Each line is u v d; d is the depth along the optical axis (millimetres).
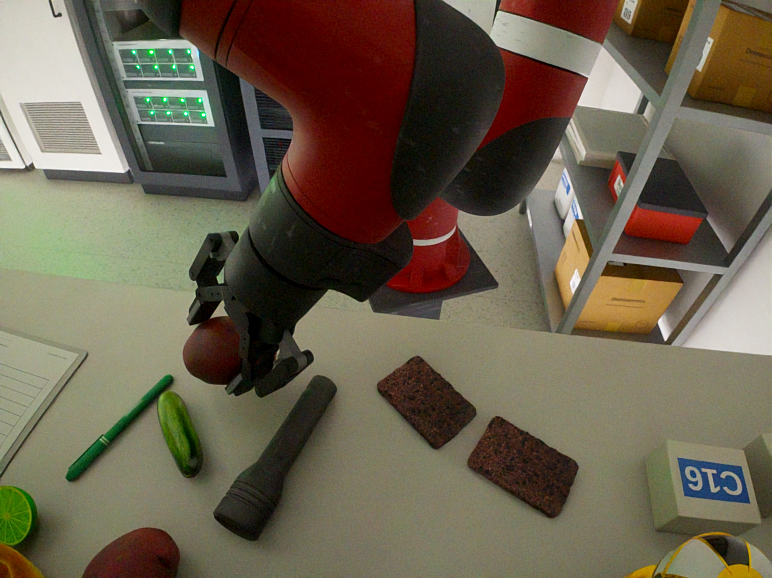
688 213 1117
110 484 384
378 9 182
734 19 765
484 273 809
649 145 926
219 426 435
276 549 356
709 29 738
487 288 787
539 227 1918
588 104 2377
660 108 876
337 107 201
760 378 493
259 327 340
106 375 469
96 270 1830
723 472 365
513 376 490
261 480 358
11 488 333
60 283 568
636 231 1193
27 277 574
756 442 397
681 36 937
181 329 521
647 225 1173
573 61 370
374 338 522
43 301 543
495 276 1887
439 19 190
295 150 240
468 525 376
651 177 1221
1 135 2171
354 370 489
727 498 347
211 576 337
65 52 1772
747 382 489
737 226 1188
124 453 407
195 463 384
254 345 364
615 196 1320
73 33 1708
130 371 475
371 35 183
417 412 445
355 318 543
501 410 459
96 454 398
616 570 348
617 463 419
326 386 442
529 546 364
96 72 1755
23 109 2006
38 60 1804
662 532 370
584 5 342
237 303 351
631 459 422
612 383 487
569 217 1831
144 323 525
